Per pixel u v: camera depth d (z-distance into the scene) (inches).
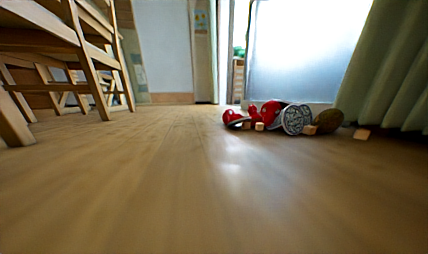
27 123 23.34
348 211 4.64
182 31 84.74
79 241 3.73
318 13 20.73
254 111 18.44
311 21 22.01
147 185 6.21
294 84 26.95
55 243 3.67
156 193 5.67
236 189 5.88
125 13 128.78
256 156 9.20
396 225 4.08
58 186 6.18
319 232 3.93
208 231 4.02
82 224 4.25
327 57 20.17
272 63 32.97
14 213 4.66
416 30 9.81
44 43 19.38
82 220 4.40
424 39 10.13
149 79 91.66
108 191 5.82
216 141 12.55
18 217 4.50
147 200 5.28
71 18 18.95
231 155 9.41
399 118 11.63
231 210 4.77
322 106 21.33
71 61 34.42
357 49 12.64
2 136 11.00
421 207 4.73
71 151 10.52
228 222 4.31
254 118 18.06
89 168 7.82
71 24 19.20
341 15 17.76
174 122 23.27
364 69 13.02
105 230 4.06
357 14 16.10
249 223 4.26
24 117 25.02
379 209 4.69
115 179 6.70
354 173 6.99
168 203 5.12
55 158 9.26
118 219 4.44
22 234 3.91
